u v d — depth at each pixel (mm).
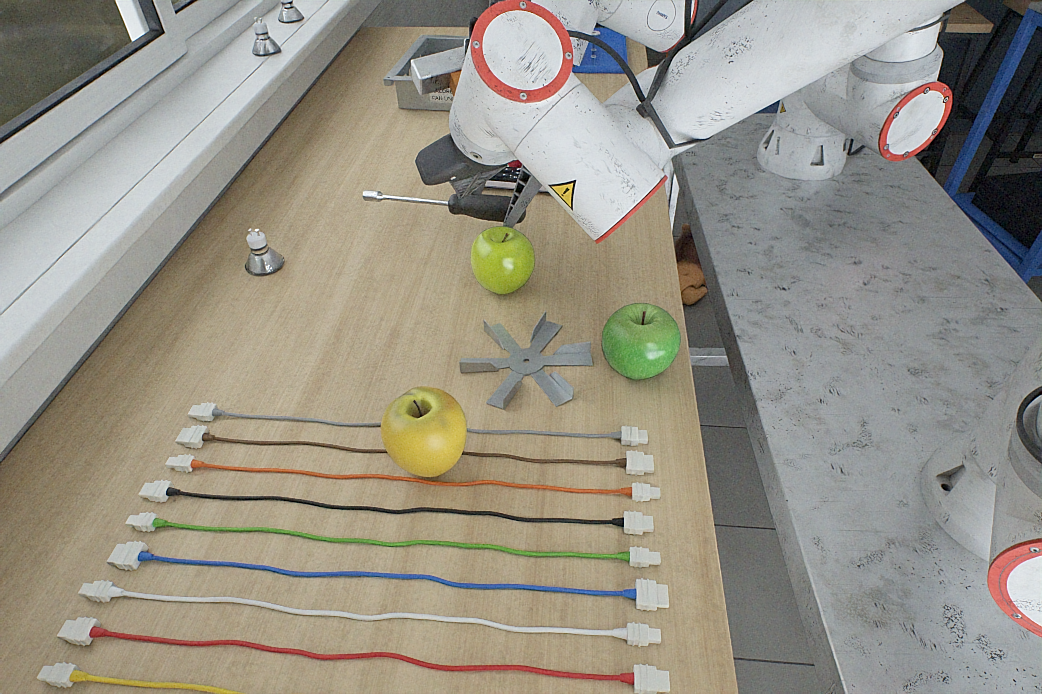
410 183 1012
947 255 955
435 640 495
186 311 793
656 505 578
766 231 1012
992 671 533
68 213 758
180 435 640
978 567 599
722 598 515
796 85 495
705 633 495
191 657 490
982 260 945
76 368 723
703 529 560
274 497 589
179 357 733
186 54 1079
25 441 648
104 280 742
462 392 684
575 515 573
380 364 718
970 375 777
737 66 494
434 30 1550
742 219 1038
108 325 770
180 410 674
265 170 1054
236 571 541
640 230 901
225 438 640
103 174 826
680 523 564
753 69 489
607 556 538
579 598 517
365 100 1253
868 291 898
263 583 532
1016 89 2855
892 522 635
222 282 834
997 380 770
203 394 690
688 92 527
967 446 616
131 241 737
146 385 702
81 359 730
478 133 557
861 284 910
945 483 636
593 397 675
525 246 767
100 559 551
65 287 652
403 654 488
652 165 518
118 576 540
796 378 780
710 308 2108
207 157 879
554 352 720
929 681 529
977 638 553
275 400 681
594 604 513
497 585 523
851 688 526
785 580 1425
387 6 1780
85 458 631
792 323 853
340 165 1061
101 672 483
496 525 567
